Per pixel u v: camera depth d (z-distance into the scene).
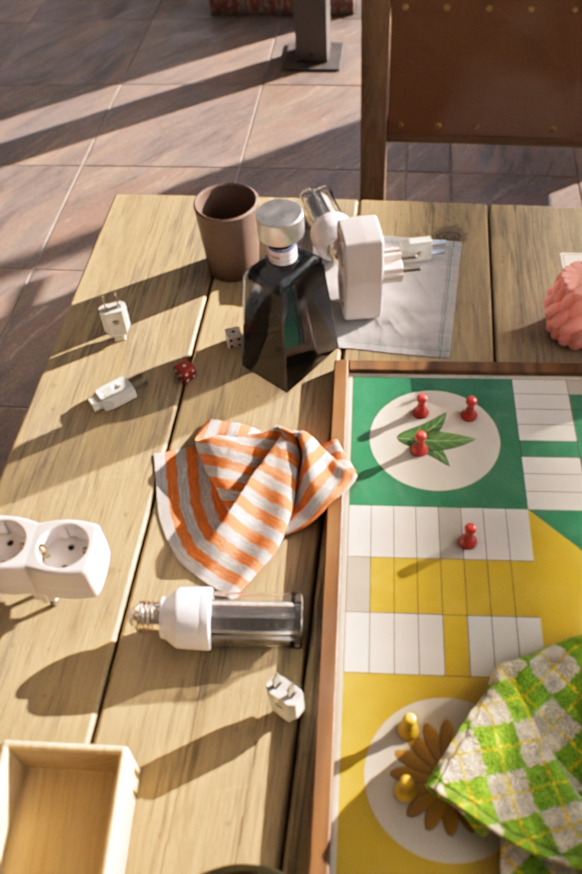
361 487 0.761
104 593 0.720
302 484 0.751
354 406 0.820
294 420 0.826
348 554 0.719
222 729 0.641
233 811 0.603
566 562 0.700
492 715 0.591
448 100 1.267
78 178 2.423
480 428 0.794
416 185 2.302
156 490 0.791
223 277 0.953
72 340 0.914
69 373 0.884
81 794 0.610
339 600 0.687
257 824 0.596
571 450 0.771
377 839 0.575
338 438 0.790
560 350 0.862
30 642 0.695
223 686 0.662
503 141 1.313
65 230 2.274
